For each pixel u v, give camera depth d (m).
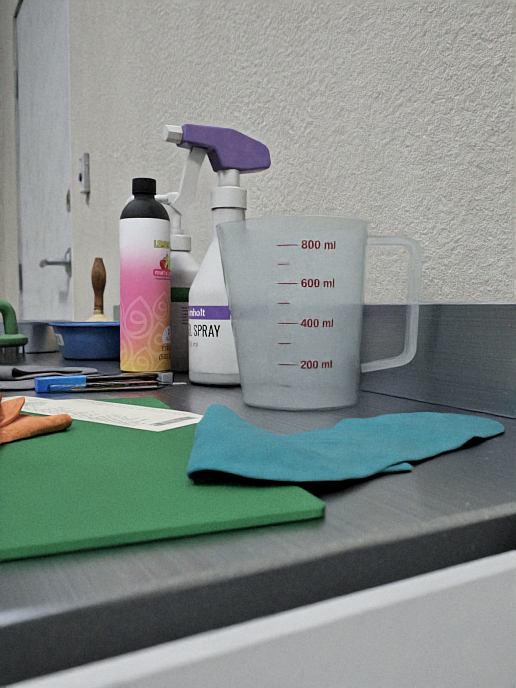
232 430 0.287
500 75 0.447
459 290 0.486
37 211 2.116
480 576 0.181
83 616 0.164
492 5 0.451
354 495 0.256
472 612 0.179
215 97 0.856
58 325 0.884
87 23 1.431
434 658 0.172
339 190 0.617
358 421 0.390
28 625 0.158
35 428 0.348
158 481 0.261
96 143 1.394
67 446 0.326
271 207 0.733
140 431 0.366
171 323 0.720
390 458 0.299
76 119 1.549
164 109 1.024
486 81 0.458
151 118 1.079
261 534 0.212
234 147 0.615
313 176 0.655
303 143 0.670
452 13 0.484
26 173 2.287
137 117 1.144
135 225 0.645
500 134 0.448
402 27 0.533
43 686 0.127
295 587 0.196
